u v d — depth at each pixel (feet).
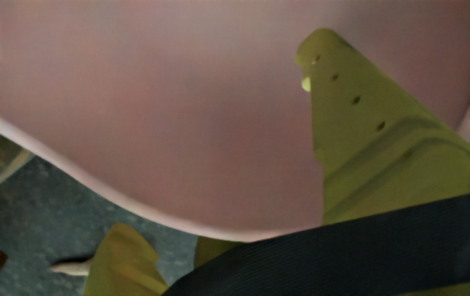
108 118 0.760
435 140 0.294
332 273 0.239
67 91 0.739
